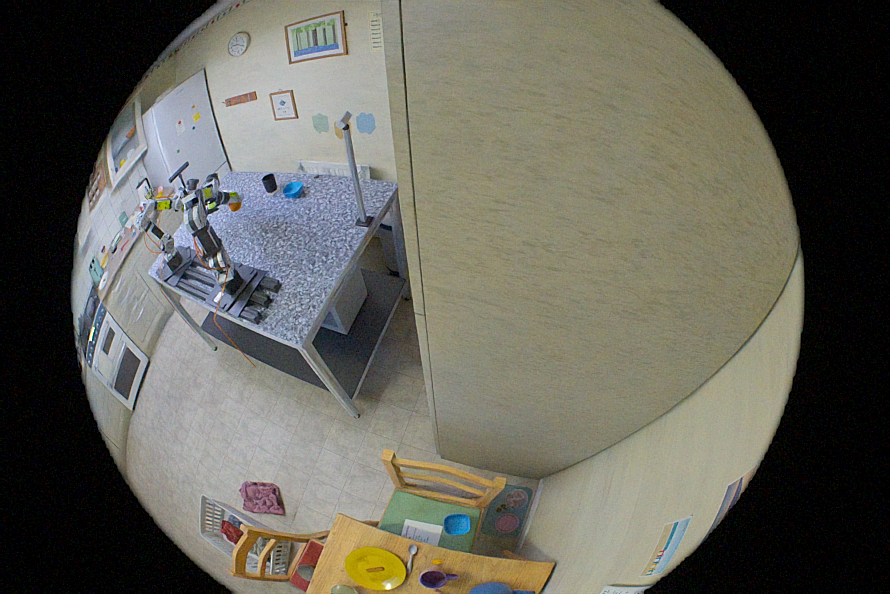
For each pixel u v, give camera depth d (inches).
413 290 20.72
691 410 19.77
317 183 65.46
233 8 40.70
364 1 45.75
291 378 78.13
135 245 64.72
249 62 61.76
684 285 13.11
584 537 28.13
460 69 9.54
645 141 9.08
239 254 54.45
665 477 19.05
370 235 58.59
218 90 70.59
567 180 11.76
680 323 15.08
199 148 78.95
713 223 9.93
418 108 11.29
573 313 17.60
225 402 72.92
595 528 26.93
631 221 11.96
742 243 9.57
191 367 78.33
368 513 58.87
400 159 13.56
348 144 44.61
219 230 59.11
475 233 15.51
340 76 64.21
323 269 51.43
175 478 55.31
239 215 61.36
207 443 65.00
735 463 9.58
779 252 7.96
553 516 43.85
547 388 25.49
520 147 11.38
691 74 5.72
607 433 30.46
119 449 45.84
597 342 18.89
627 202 11.38
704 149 7.86
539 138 10.81
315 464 65.33
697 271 12.14
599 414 27.00
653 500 18.82
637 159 9.79
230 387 75.66
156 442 60.90
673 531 12.19
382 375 78.93
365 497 61.21
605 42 6.76
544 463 47.53
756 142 5.41
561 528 37.32
